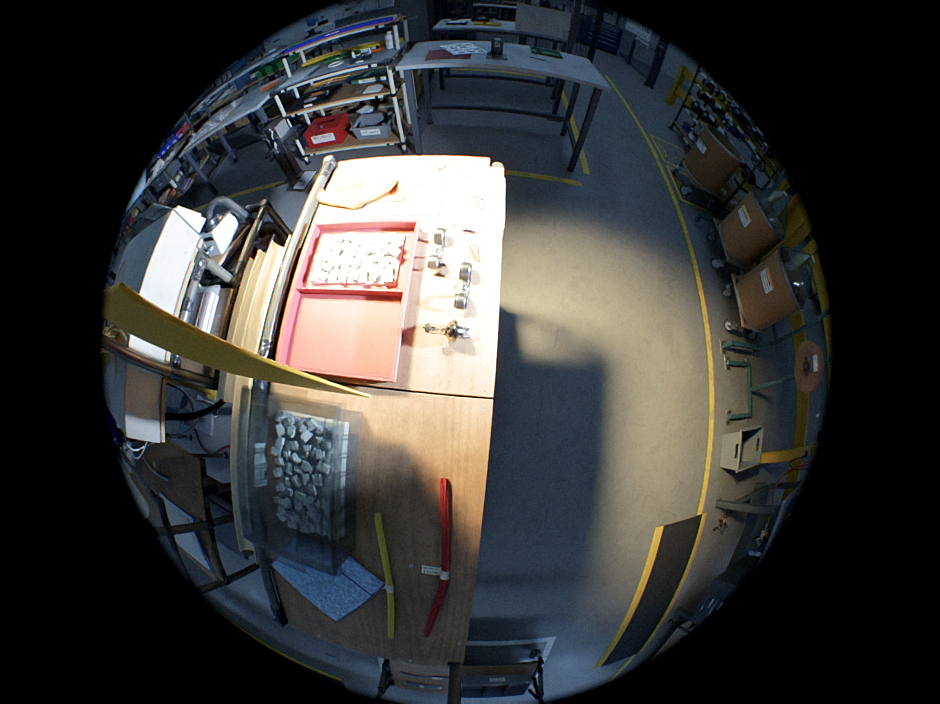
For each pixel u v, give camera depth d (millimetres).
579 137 1569
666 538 1269
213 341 135
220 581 423
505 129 2016
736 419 1448
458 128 2015
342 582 444
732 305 1658
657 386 1519
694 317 1626
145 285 326
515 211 1788
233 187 1958
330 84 1449
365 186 654
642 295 1656
